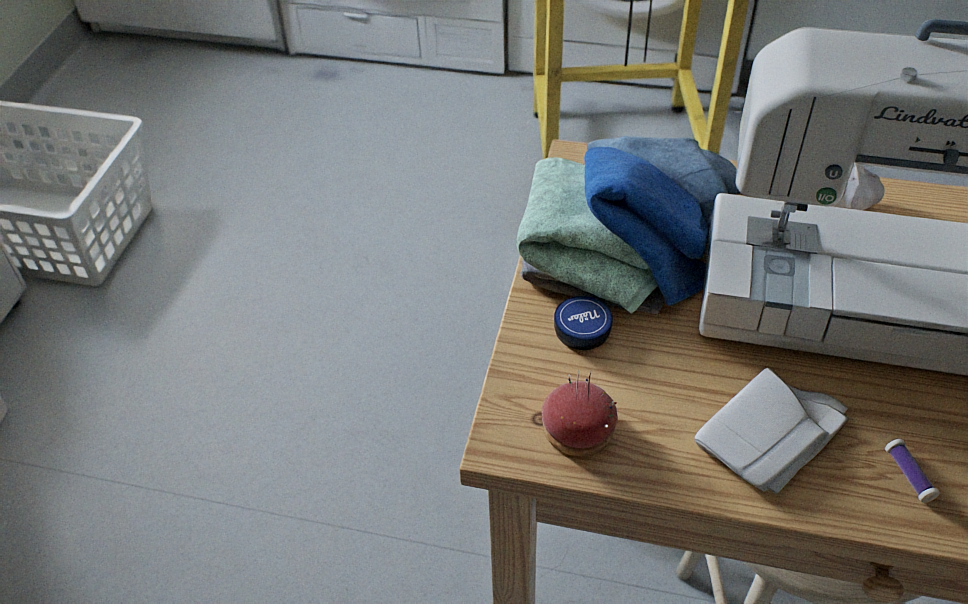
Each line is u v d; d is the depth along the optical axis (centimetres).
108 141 246.2
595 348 97.7
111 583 162.9
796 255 95.1
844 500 84.9
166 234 221.5
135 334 201.0
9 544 168.8
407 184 230.0
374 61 265.9
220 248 217.6
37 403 189.7
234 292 208.1
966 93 76.4
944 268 92.9
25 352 198.9
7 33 247.3
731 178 110.6
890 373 94.1
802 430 88.2
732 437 87.6
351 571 162.6
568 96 251.2
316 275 210.6
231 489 174.5
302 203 226.9
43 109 215.7
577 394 89.1
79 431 184.7
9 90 251.0
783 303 90.5
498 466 88.7
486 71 257.4
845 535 82.6
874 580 86.1
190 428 184.1
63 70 269.2
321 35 261.5
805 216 98.5
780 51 83.7
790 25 229.1
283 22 262.8
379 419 183.7
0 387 192.8
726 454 86.6
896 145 79.8
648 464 88.2
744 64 247.0
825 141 80.7
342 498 172.3
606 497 86.2
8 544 168.8
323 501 172.0
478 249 214.0
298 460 178.2
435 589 159.8
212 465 178.2
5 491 176.2
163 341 199.4
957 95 76.4
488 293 204.8
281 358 195.0
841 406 91.4
